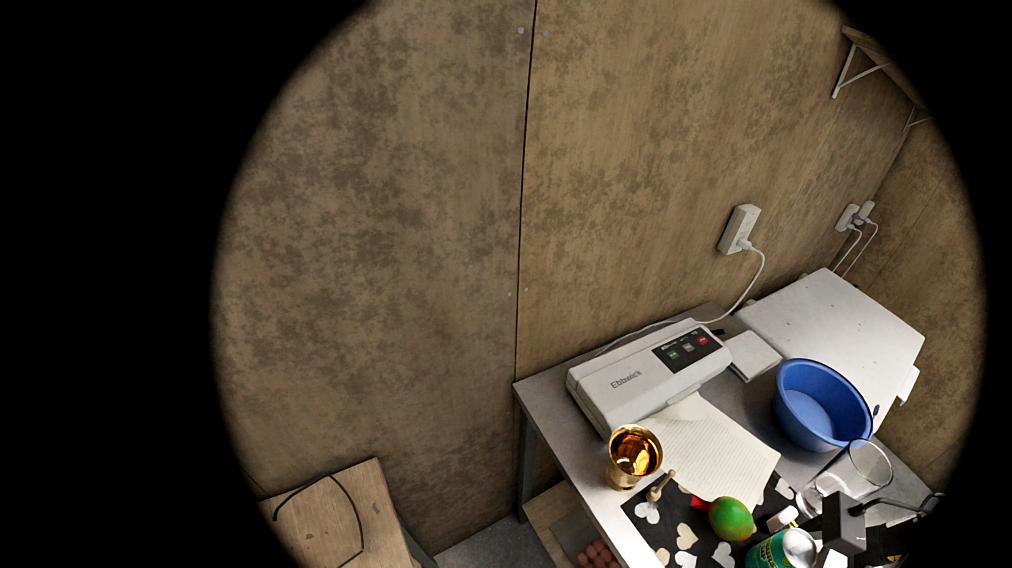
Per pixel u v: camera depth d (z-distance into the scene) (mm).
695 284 938
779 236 1095
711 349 788
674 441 670
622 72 417
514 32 318
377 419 543
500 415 765
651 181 579
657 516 554
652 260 735
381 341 458
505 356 643
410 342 490
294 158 272
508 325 594
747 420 741
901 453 1741
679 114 519
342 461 550
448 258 443
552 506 1093
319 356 410
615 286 714
